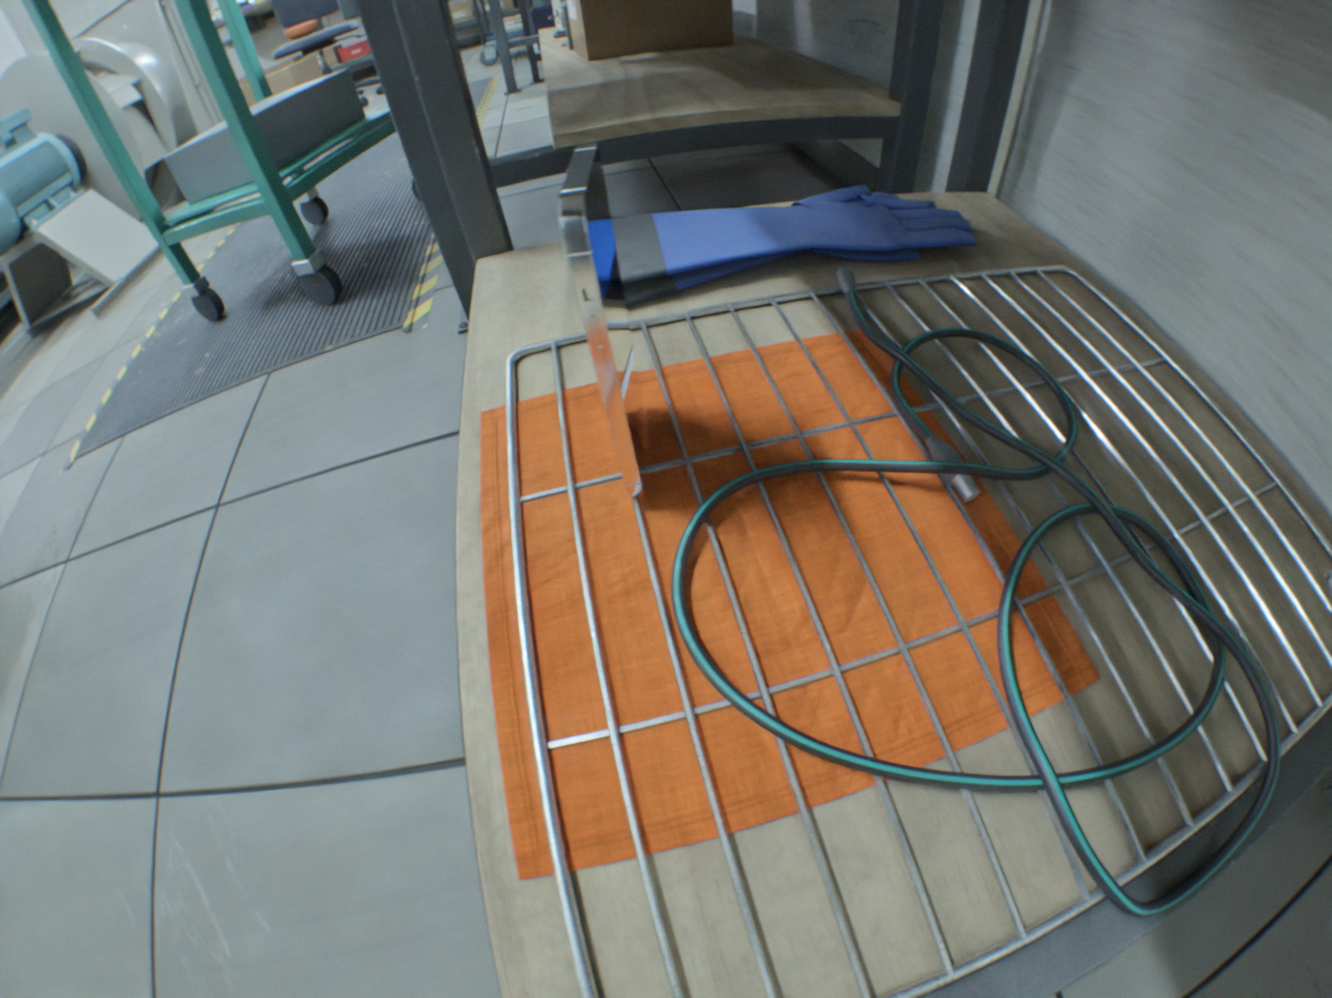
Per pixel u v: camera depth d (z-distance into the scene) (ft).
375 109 6.356
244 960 0.767
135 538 1.544
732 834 0.570
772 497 0.855
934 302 1.178
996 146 1.485
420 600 1.375
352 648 1.287
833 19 2.311
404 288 2.394
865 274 1.253
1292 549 0.709
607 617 0.744
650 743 0.638
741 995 0.456
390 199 3.299
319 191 3.806
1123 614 0.697
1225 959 0.677
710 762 0.621
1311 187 0.684
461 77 1.015
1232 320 1.026
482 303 1.257
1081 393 0.987
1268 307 0.908
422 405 1.851
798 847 0.557
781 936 0.496
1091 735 0.598
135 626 1.307
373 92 7.914
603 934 0.502
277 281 2.695
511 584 0.780
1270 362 0.946
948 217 1.288
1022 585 0.738
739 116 1.743
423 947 0.855
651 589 0.768
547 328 1.166
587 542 0.819
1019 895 0.493
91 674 1.184
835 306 1.168
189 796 1.002
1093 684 0.640
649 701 0.671
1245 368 1.027
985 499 0.834
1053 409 0.959
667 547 0.809
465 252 1.872
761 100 1.794
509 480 0.880
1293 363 0.881
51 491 1.768
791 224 1.255
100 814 0.913
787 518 0.830
